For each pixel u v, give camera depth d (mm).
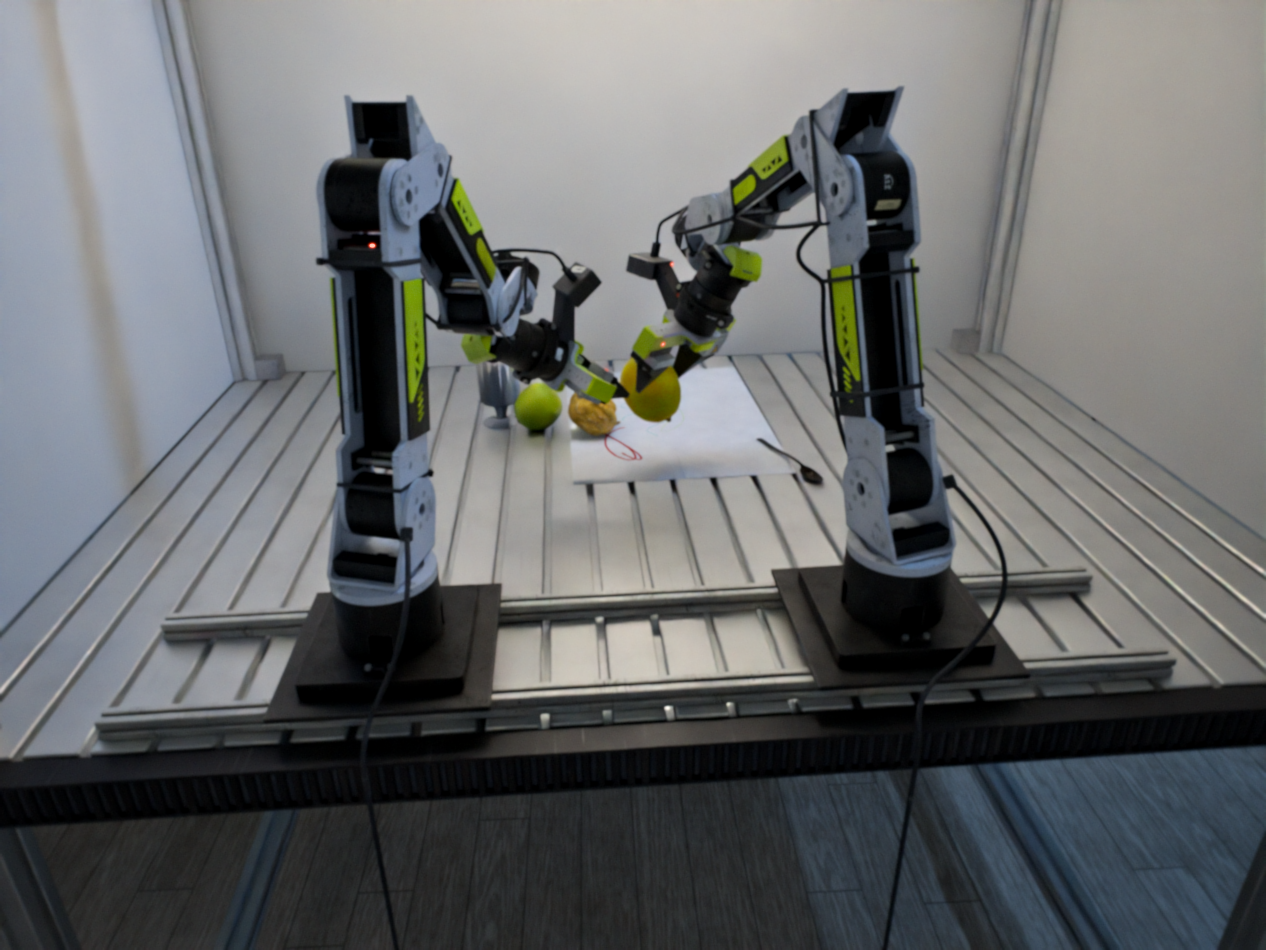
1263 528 1017
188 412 1351
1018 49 1431
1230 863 1700
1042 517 1068
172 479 1197
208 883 1694
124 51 1200
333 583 764
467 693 757
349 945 1574
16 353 936
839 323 785
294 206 1459
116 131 1169
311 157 1429
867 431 781
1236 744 785
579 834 1785
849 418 804
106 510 1102
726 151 1470
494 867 1717
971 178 1517
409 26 1359
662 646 866
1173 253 1147
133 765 728
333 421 1373
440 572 978
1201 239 1095
